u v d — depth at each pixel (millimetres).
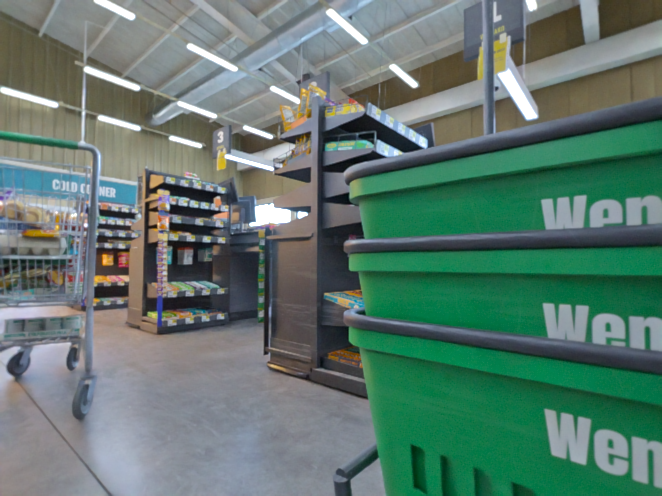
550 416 206
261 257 1944
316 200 1710
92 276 1384
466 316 240
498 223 229
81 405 1281
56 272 1484
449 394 246
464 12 3059
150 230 3020
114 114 11046
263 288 1956
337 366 1638
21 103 9332
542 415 209
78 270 1461
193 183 3093
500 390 223
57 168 9926
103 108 10838
